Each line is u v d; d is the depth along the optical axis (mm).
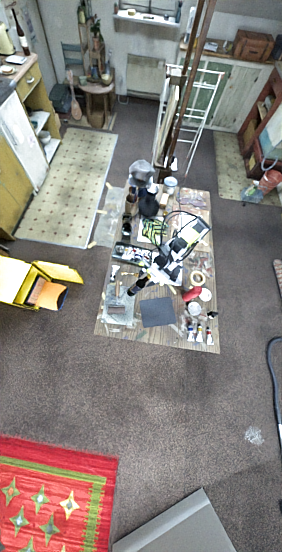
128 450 1264
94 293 1718
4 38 1600
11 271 1328
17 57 1668
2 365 1428
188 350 1559
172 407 1383
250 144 2596
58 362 1461
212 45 2225
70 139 2665
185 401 1404
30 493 1146
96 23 2397
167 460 1254
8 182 1674
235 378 1492
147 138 2794
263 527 1150
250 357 1566
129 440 1286
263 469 1266
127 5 2310
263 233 2150
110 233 2014
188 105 2747
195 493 1187
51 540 1072
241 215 2248
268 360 1545
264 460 1286
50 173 2346
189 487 1205
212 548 893
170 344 872
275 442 1333
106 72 2655
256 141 2429
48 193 2202
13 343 1498
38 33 2448
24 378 1402
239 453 1294
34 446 1240
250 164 2598
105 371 1455
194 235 700
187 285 1005
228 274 1892
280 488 1231
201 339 879
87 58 2777
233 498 1196
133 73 2781
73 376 1427
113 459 1234
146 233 1113
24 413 1313
